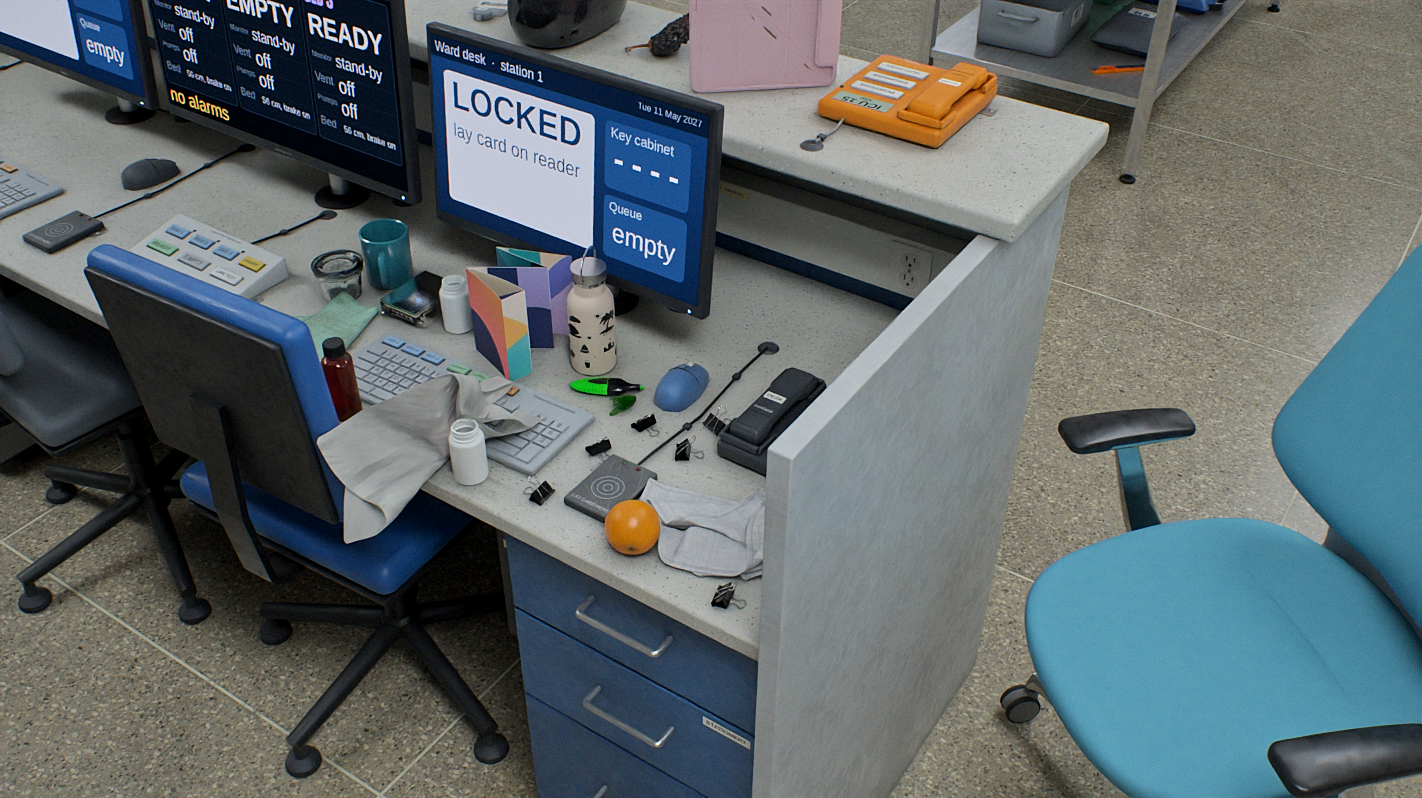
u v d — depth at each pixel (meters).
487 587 2.610
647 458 1.783
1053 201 1.776
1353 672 1.729
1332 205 3.864
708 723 1.713
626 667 1.765
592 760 1.953
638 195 1.814
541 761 2.053
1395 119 4.332
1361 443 1.758
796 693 1.569
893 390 1.480
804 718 1.633
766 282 2.151
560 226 1.926
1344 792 1.476
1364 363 1.743
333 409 1.732
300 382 1.665
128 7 2.303
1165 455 2.939
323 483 1.782
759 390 1.914
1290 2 5.188
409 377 1.914
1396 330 1.705
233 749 2.294
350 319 2.058
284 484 1.839
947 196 1.646
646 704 1.780
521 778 2.246
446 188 2.032
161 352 1.792
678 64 1.977
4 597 2.588
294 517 2.003
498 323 1.883
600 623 1.674
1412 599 1.662
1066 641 1.816
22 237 2.246
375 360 1.948
